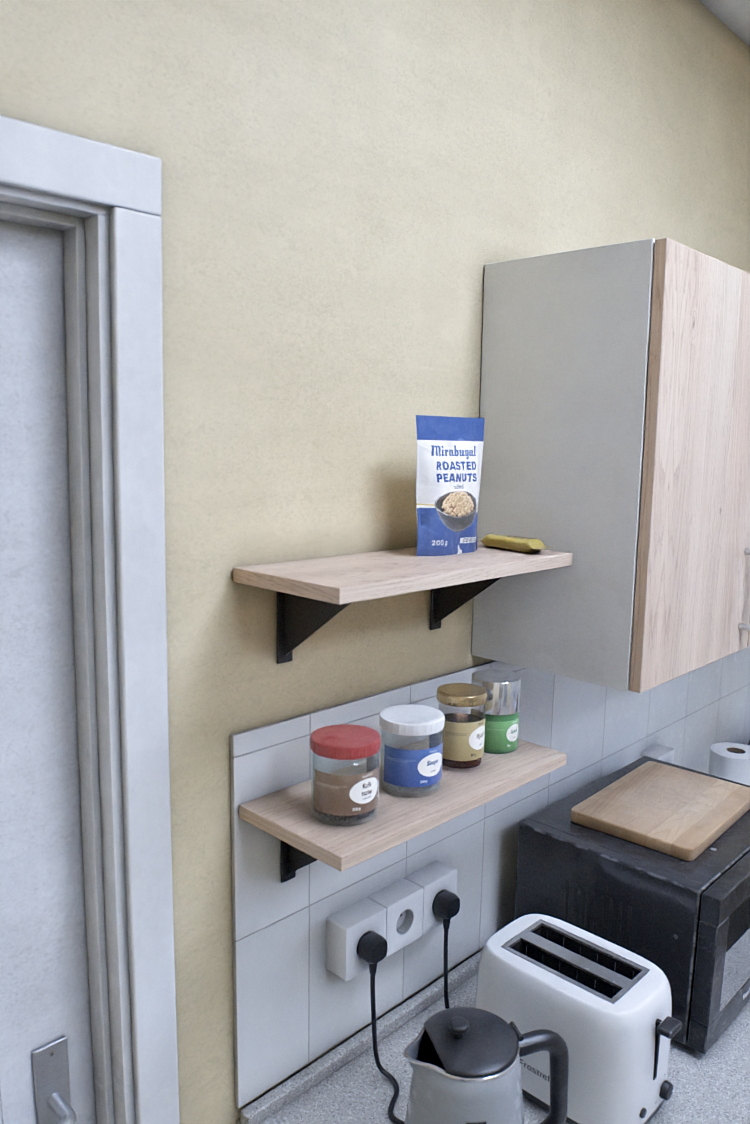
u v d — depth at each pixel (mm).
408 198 1165
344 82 1059
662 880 1261
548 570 1264
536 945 1217
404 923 1277
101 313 863
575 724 1639
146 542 917
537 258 1229
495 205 1303
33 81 786
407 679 1276
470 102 1236
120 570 900
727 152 1880
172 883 1005
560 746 1608
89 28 818
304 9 1002
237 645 1037
